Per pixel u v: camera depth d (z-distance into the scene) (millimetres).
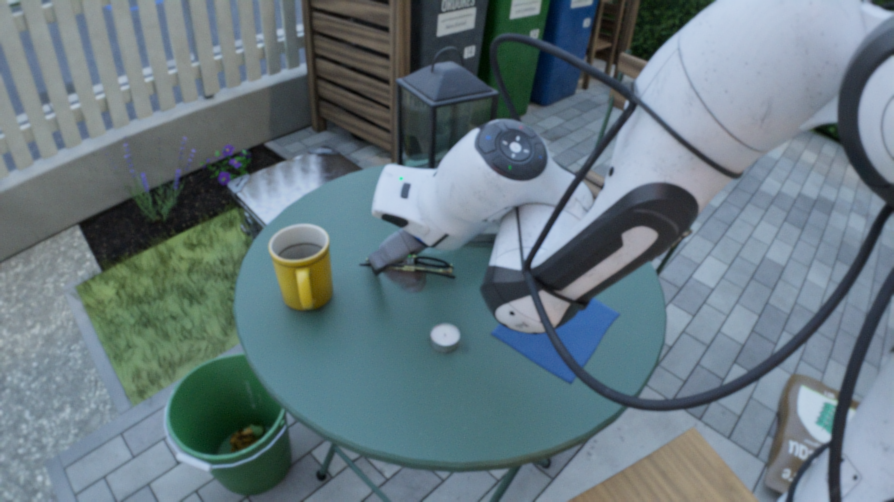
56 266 1773
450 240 578
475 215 514
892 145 180
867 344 191
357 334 679
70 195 1908
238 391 1246
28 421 1242
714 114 306
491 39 2403
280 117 2559
